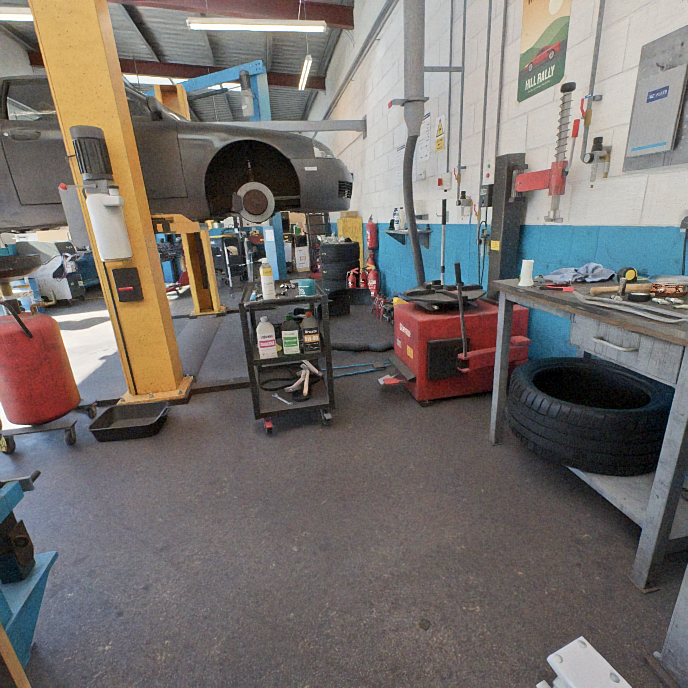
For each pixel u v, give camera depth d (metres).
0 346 2.082
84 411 2.781
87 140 2.166
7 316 2.165
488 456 2.006
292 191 3.580
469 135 3.084
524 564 1.389
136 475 2.023
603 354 1.315
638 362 1.190
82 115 2.271
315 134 10.829
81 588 1.399
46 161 2.813
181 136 2.941
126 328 2.677
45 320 2.244
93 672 1.130
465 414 2.431
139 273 2.587
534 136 2.364
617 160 1.834
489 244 2.880
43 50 2.151
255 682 1.081
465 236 3.327
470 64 2.956
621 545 1.442
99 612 1.307
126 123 2.429
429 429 2.287
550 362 1.971
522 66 2.394
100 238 2.315
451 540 1.509
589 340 1.368
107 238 2.316
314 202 3.296
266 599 1.317
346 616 1.245
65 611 1.317
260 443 2.247
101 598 1.356
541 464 1.919
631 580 1.301
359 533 1.568
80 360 3.897
